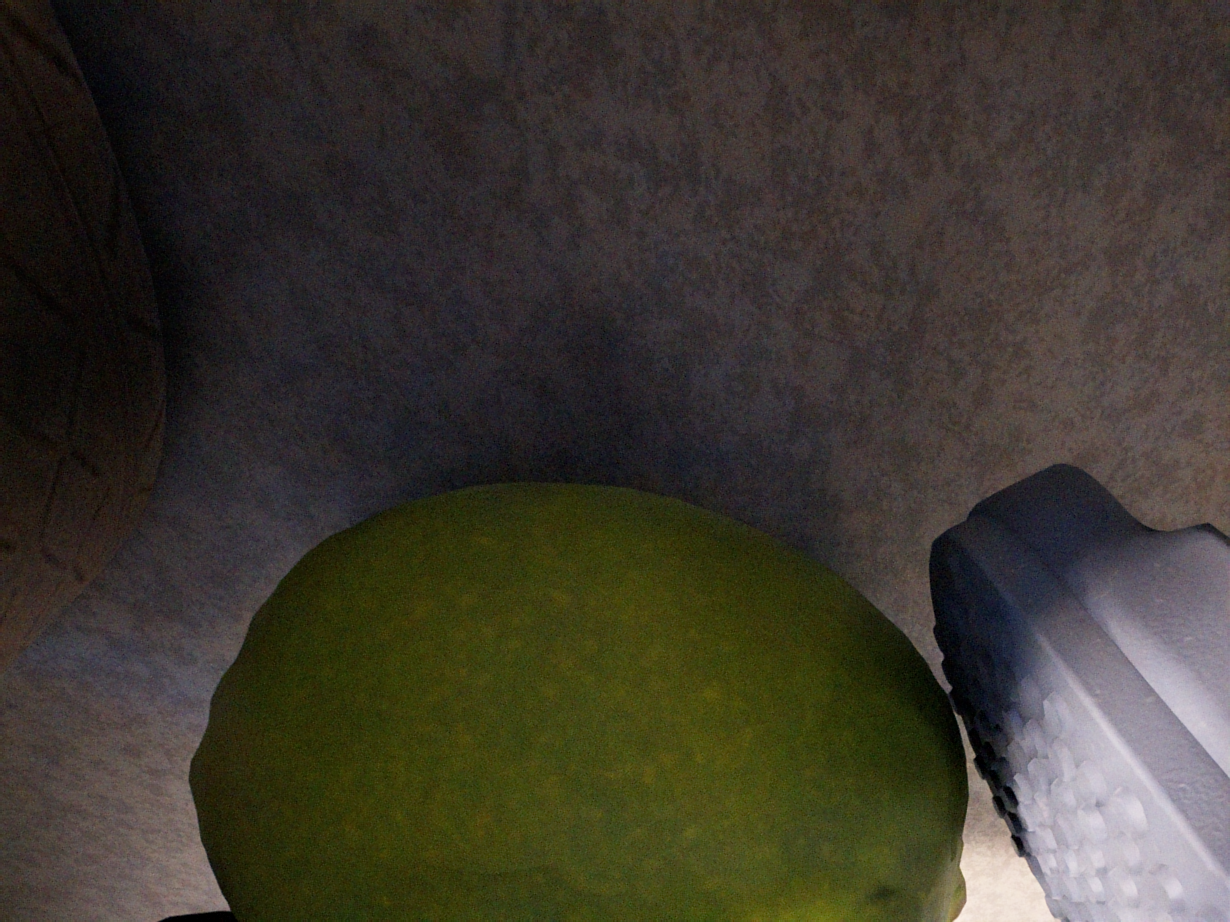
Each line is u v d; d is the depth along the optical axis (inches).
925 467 3.16
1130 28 2.17
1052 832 2.39
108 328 2.09
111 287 2.07
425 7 2.02
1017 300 2.69
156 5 1.98
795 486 3.18
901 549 3.46
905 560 3.51
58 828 4.49
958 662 2.52
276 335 2.59
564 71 2.14
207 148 2.21
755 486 3.16
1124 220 2.53
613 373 2.78
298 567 2.15
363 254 2.44
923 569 3.55
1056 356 2.85
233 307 2.52
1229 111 2.33
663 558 2.09
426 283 2.51
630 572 2.02
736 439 3.00
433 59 2.10
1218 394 3.02
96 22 2.00
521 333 2.65
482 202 2.36
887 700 2.31
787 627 2.16
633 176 2.34
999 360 2.85
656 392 2.84
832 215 2.46
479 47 2.09
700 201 2.40
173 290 2.47
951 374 2.87
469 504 2.11
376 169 2.28
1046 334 2.79
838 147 2.32
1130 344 2.84
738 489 3.17
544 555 1.99
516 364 2.73
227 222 2.34
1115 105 2.30
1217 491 3.35
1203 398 3.02
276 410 2.78
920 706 2.44
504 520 2.06
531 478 3.06
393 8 2.02
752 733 1.98
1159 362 2.90
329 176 2.28
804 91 2.22
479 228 2.41
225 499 3.03
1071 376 2.92
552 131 2.24
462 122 2.21
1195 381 2.97
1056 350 2.84
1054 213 2.50
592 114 2.22
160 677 3.69
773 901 2.03
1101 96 2.28
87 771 4.14
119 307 2.12
